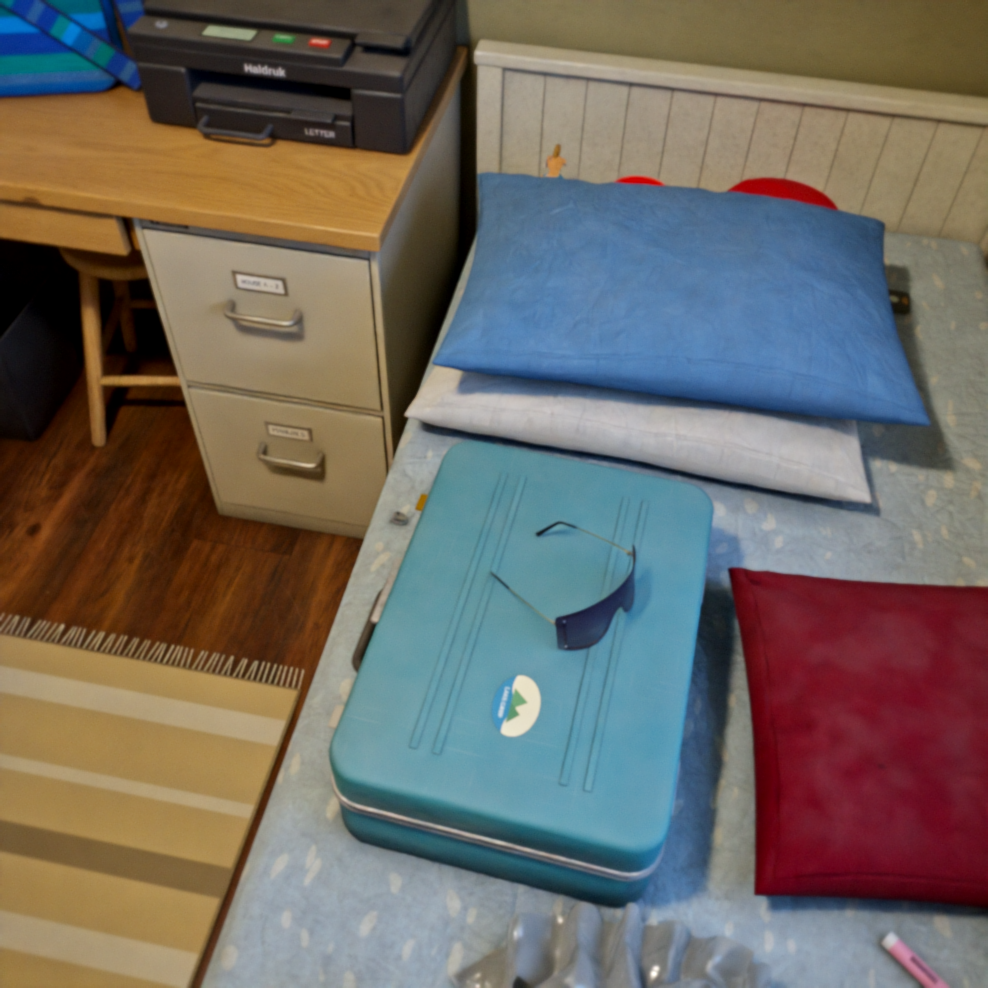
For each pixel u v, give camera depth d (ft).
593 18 5.604
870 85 5.540
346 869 3.348
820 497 4.514
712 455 4.337
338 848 3.394
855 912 3.301
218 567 6.300
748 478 4.377
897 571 4.247
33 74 5.199
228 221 4.657
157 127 5.125
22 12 4.953
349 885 3.313
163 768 5.380
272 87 5.032
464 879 3.337
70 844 5.094
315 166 4.922
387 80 4.698
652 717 3.191
